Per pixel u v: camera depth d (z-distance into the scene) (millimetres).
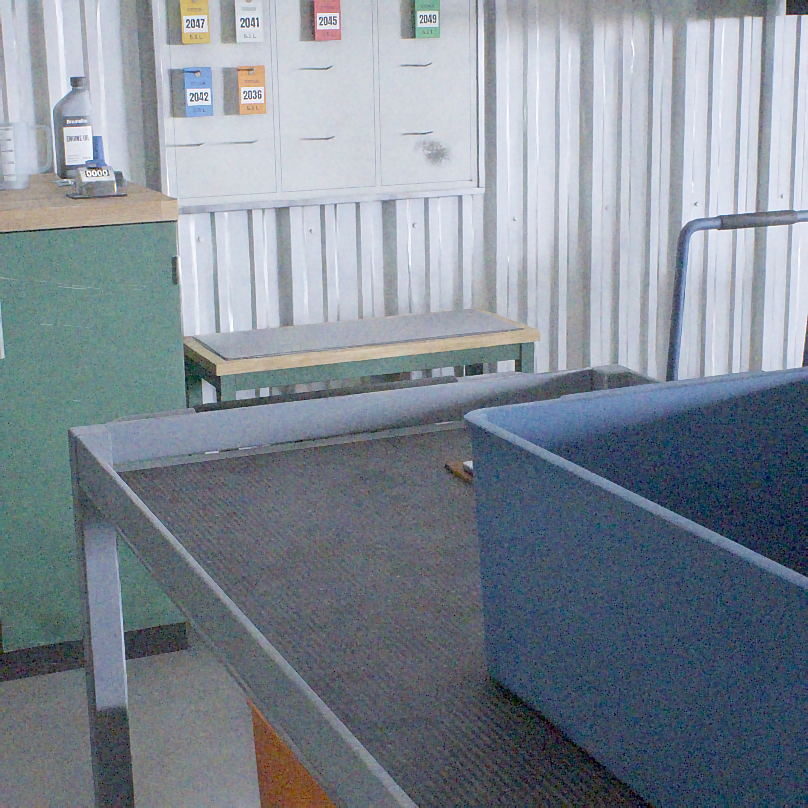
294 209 3603
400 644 922
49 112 3341
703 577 651
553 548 771
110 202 2810
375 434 1390
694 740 678
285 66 3502
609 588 726
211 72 3419
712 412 909
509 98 3779
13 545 2873
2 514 2853
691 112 3964
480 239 3830
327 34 3503
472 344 3482
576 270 3955
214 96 3453
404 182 3676
